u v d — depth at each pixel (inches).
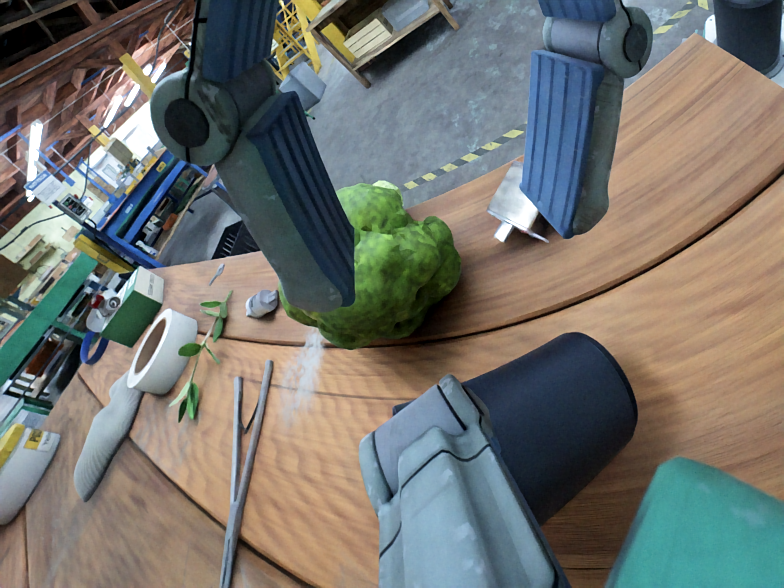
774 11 13.67
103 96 169.21
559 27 2.51
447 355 4.88
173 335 7.38
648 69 41.39
